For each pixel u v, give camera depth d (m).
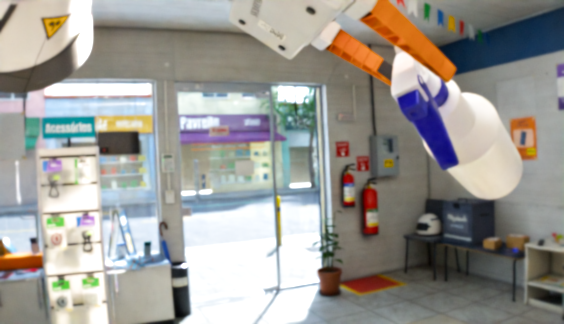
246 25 0.328
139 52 3.847
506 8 3.585
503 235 4.175
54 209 1.704
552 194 3.648
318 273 4.241
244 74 4.259
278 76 4.407
